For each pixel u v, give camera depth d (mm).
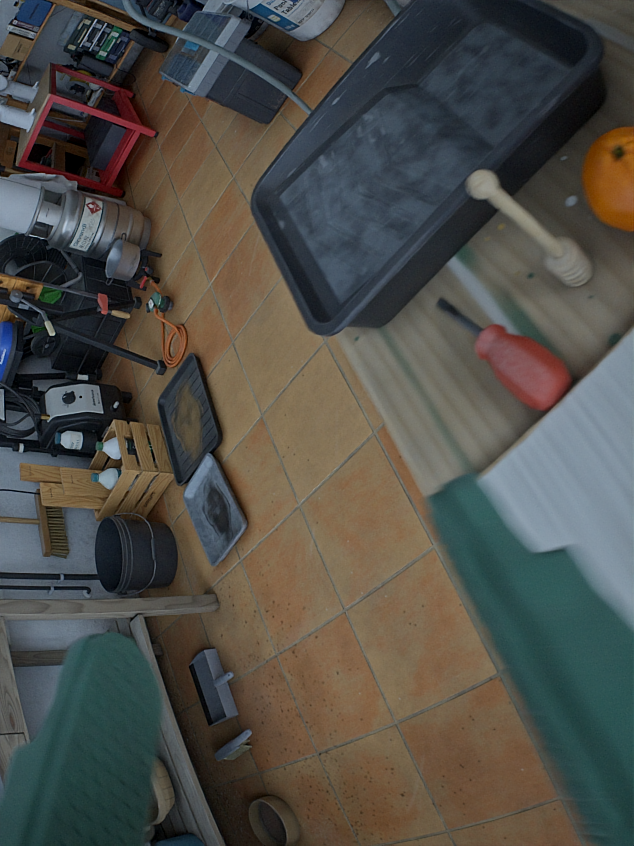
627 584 226
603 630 55
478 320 326
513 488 279
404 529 1266
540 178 301
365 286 325
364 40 1598
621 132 218
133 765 87
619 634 53
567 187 288
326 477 1471
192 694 1820
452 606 1142
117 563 2040
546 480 266
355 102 385
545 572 68
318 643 1411
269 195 433
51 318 2130
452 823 1019
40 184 2212
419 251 319
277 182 428
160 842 1165
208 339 1991
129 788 82
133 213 2484
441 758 1083
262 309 1773
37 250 2437
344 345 407
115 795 77
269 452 1654
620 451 239
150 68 3240
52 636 1808
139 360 2168
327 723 1345
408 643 1208
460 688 1089
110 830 69
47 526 2023
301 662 1447
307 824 1335
